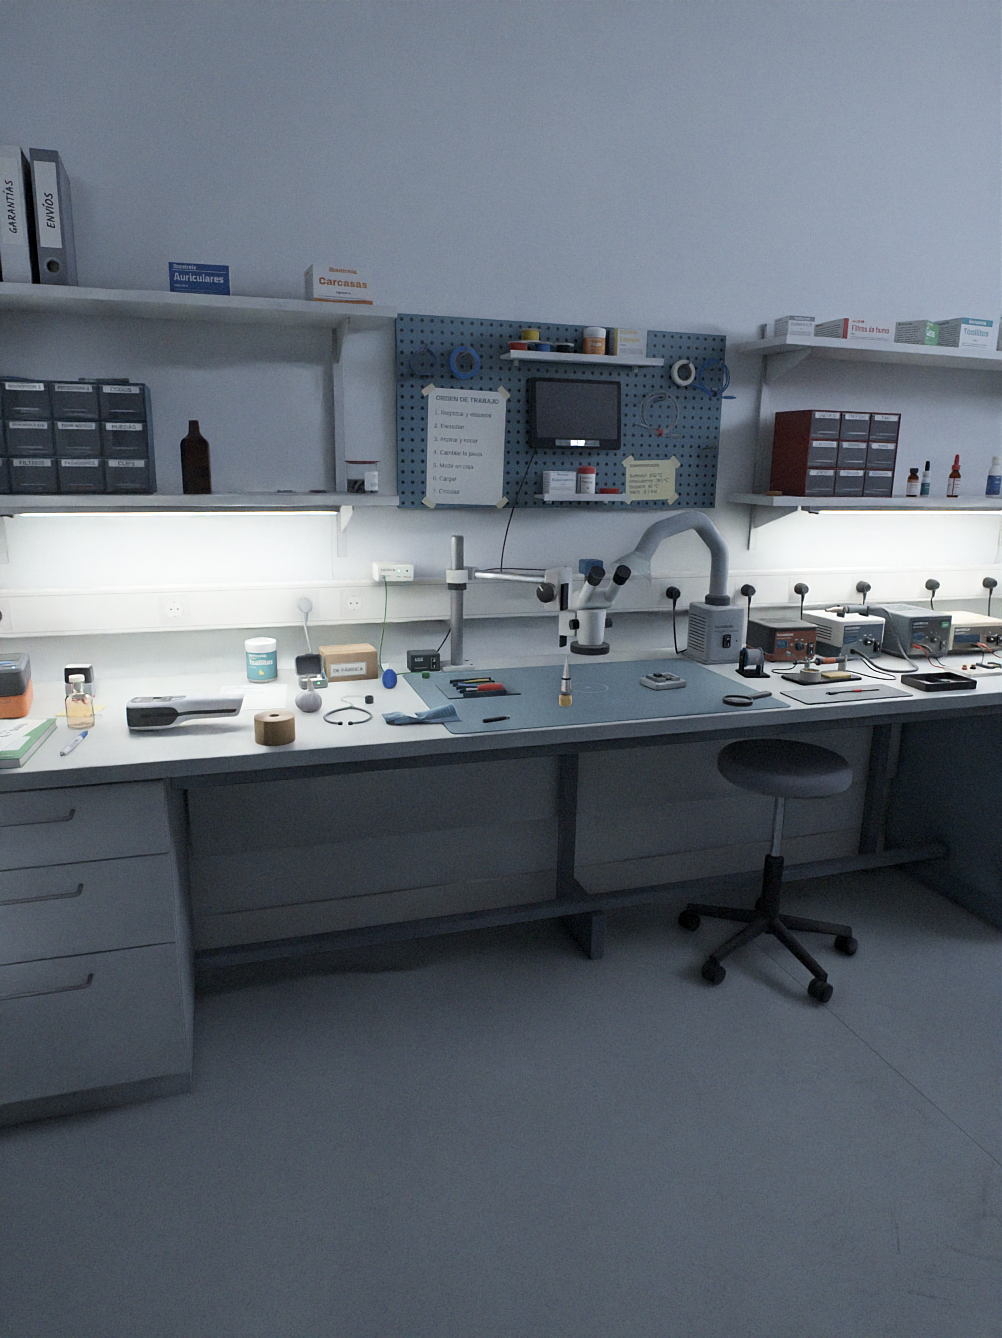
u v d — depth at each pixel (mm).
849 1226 1501
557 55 2076
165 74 1843
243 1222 1491
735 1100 1803
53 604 1963
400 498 2182
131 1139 1669
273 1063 1891
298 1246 1448
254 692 1978
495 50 2032
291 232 1988
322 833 2275
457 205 2084
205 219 1929
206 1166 1609
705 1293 1375
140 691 1973
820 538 2609
